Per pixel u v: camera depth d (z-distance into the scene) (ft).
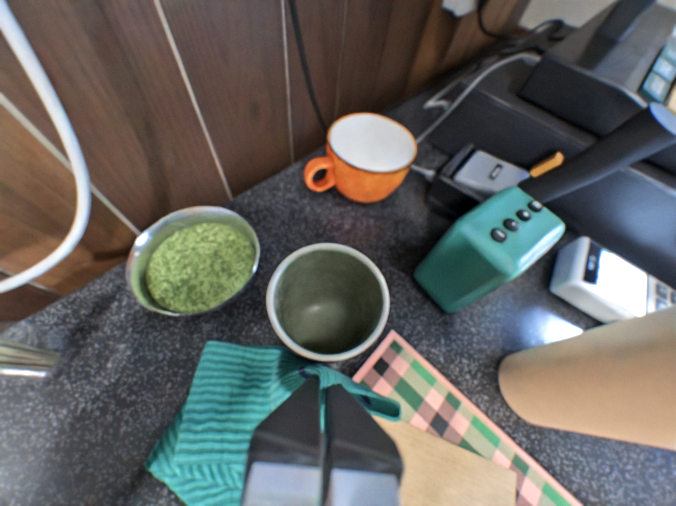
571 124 1.008
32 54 0.446
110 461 0.615
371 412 0.510
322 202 1.095
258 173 1.157
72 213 0.718
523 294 0.971
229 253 0.825
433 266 0.805
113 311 0.786
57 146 0.605
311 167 0.910
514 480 0.665
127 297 0.811
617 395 0.478
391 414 0.579
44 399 0.661
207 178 0.973
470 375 0.802
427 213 1.127
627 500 0.683
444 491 0.639
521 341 0.876
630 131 0.669
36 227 0.677
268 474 0.276
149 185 0.827
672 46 1.168
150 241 0.790
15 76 0.496
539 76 0.975
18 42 0.426
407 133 1.013
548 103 1.003
